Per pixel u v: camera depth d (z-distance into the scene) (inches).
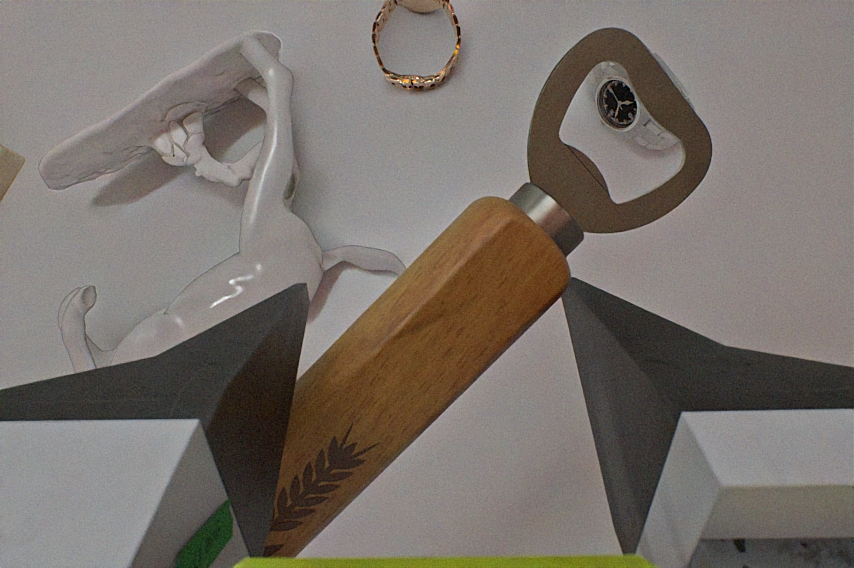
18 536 2.19
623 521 3.50
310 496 4.61
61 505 2.31
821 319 13.31
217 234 14.76
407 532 13.22
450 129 14.75
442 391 4.55
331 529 13.36
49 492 2.37
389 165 14.72
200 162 13.36
